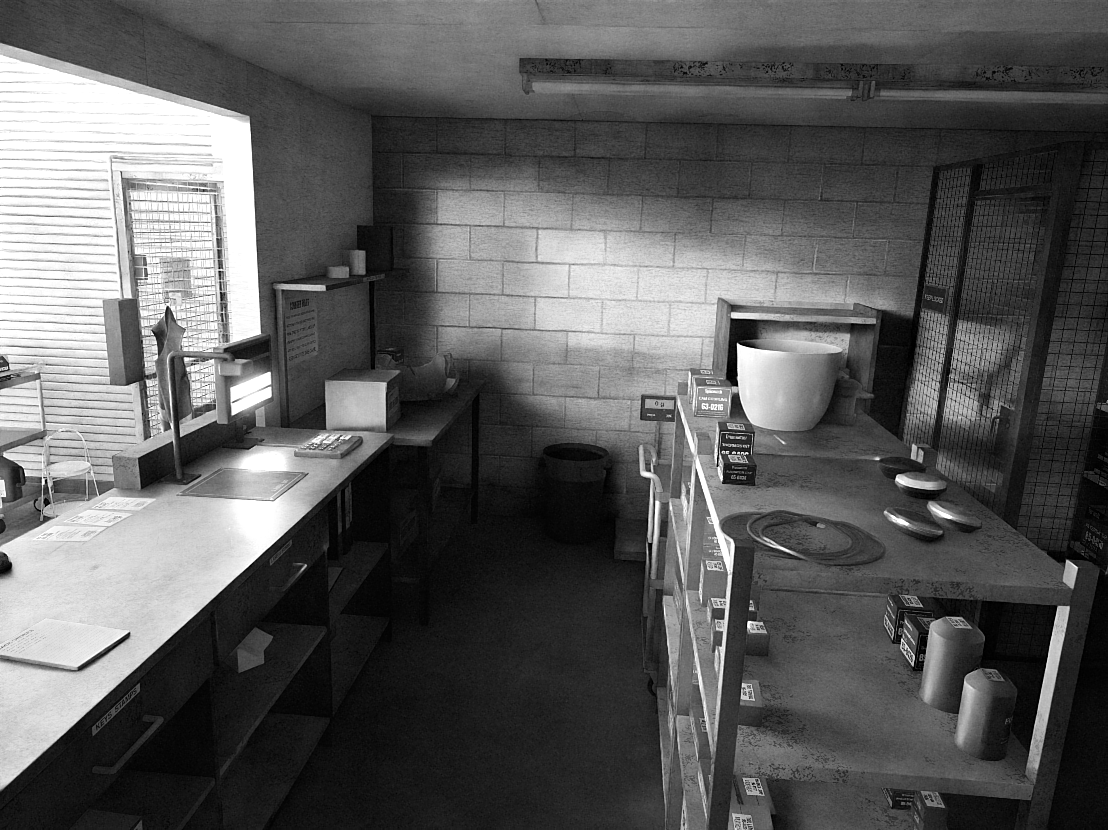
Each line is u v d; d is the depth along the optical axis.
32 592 1.900
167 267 3.853
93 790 1.490
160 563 2.078
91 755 1.479
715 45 2.598
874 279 4.642
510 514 5.170
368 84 3.584
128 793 1.942
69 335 5.095
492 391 4.995
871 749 1.536
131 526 2.315
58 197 4.909
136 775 2.004
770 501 1.753
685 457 4.981
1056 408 4.716
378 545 3.459
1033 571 1.429
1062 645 1.384
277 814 2.535
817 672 1.798
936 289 4.338
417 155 4.712
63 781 1.405
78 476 5.312
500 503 5.159
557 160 4.650
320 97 3.899
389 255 4.445
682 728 2.214
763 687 1.732
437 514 4.538
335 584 3.079
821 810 1.918
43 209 4.923
